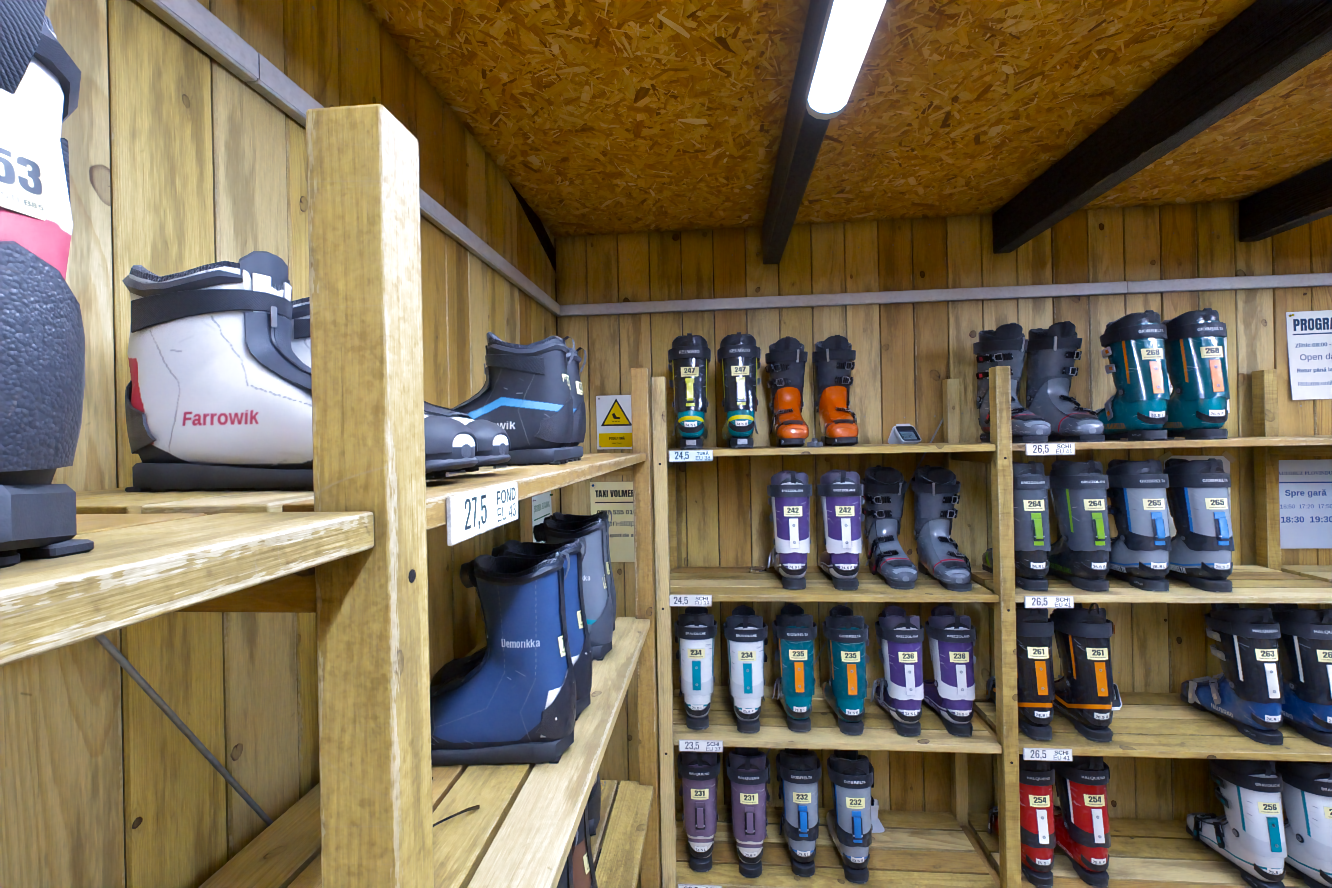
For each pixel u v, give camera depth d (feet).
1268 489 6.175
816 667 6.818
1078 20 3.523
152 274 1.558
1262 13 3.342
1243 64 3.468
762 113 4.465
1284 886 5.304
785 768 5.777
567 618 3.142
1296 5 3.148
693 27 3.513
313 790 2.549
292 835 2.257
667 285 6.964
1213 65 3.675
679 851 6.050
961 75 4.042
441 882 1.999
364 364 1.017
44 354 0.579
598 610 3.989
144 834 1.931
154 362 1.549
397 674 1.024
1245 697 5.387
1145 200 6.329
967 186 5.871
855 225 6.769
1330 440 5.110
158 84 2.036
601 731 3.011
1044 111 4.521
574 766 2.693
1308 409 6.351
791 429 5.697
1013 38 3.673
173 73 2.094
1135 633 6.512
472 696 2.740
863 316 6.763
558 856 2.112
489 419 2.781
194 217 2.166
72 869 1.715
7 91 0.566
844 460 6.784
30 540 0.590
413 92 3.785
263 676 2.442
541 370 2.765
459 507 1.310
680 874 5.731
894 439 6.565
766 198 6.062
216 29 2.196
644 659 4.876
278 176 2.587
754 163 5.279
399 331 1.054
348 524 0.939
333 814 1.023
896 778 6.739
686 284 6.945
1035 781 5.517
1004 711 5.327
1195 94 3.815
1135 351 5.433
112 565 0.581
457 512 1.299
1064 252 6.571
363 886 1.018
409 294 1.092
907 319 6.721
